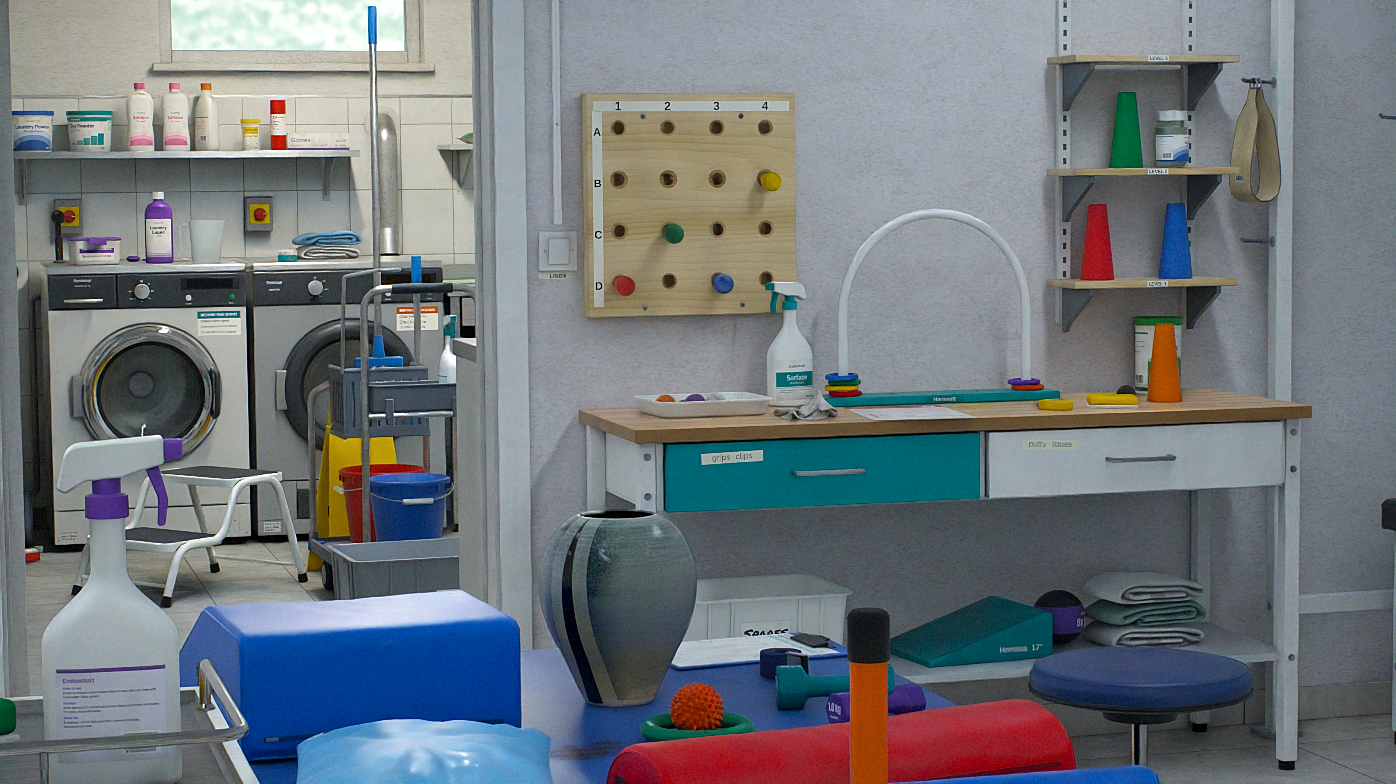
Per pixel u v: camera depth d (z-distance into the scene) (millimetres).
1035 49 6079
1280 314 6133
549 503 5848
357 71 10241
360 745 3379
